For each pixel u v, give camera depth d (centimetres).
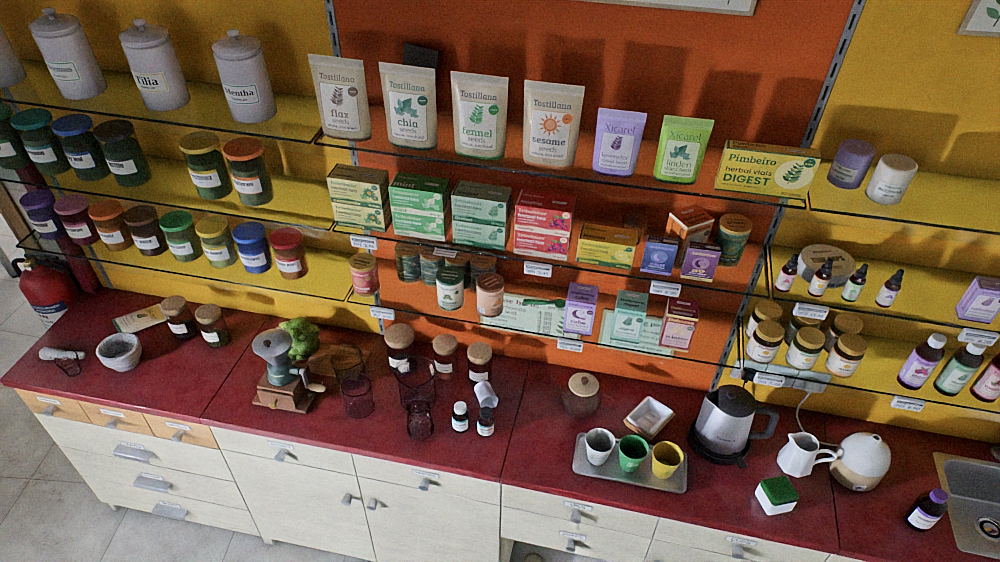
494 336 222.3
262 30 164.8
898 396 172.7
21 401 323.9
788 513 188.8
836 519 188.0
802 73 144.0
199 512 263.0
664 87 152.4
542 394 216.5
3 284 379.9
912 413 204.6
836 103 146.8
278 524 255.1
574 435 205.7
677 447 192.8
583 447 202.4
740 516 188.0
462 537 230.2
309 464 218.6
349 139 158.8
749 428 194.0
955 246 163.8
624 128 142.7
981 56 134.6
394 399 214.7
